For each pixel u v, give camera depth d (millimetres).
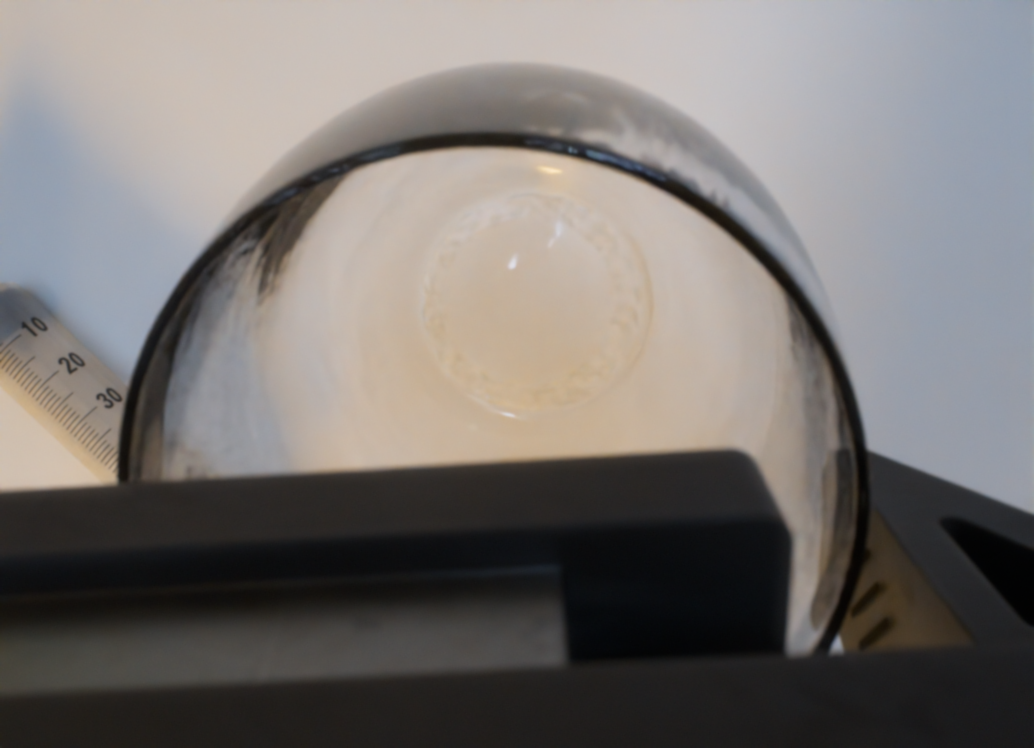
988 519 87
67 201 329
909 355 324
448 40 322
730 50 320
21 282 332
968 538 88
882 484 95
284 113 325
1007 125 319
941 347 324
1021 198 320
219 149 327
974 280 322
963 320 323
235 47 325
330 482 51
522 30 321
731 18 319
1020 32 317
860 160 321
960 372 324
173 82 326
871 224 322
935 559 82
